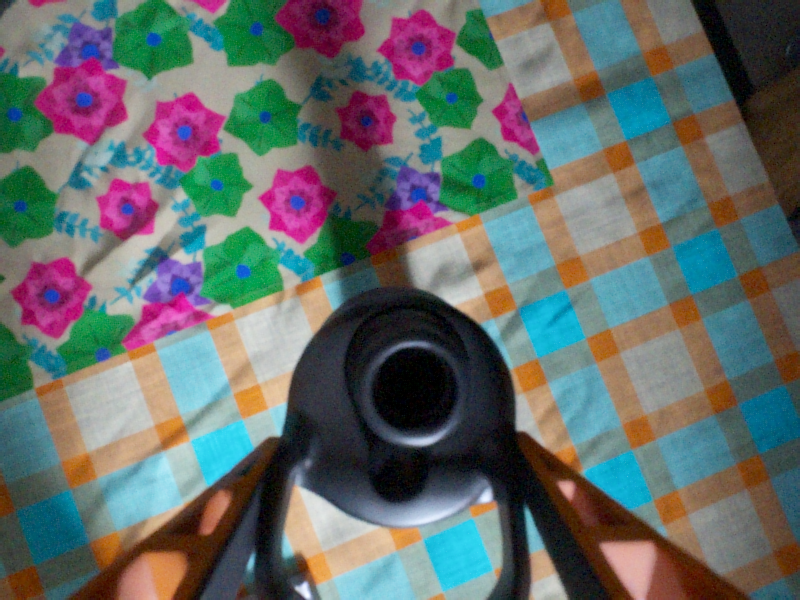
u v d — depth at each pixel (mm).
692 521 319
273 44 327
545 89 333
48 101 318
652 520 318
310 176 322
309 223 320
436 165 326
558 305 324
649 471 320
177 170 319
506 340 321
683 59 339
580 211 329
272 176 321
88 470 306
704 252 331
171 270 315
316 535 309
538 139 331
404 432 62
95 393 309
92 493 305
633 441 321
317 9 329
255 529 72
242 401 312
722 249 331
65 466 306
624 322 325
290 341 316
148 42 323
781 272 332
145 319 312
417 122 327
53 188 315
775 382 327
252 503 71
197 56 324
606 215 329
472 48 332
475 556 312
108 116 319
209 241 317
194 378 312
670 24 340
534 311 323
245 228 318
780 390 327
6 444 305
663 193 332
